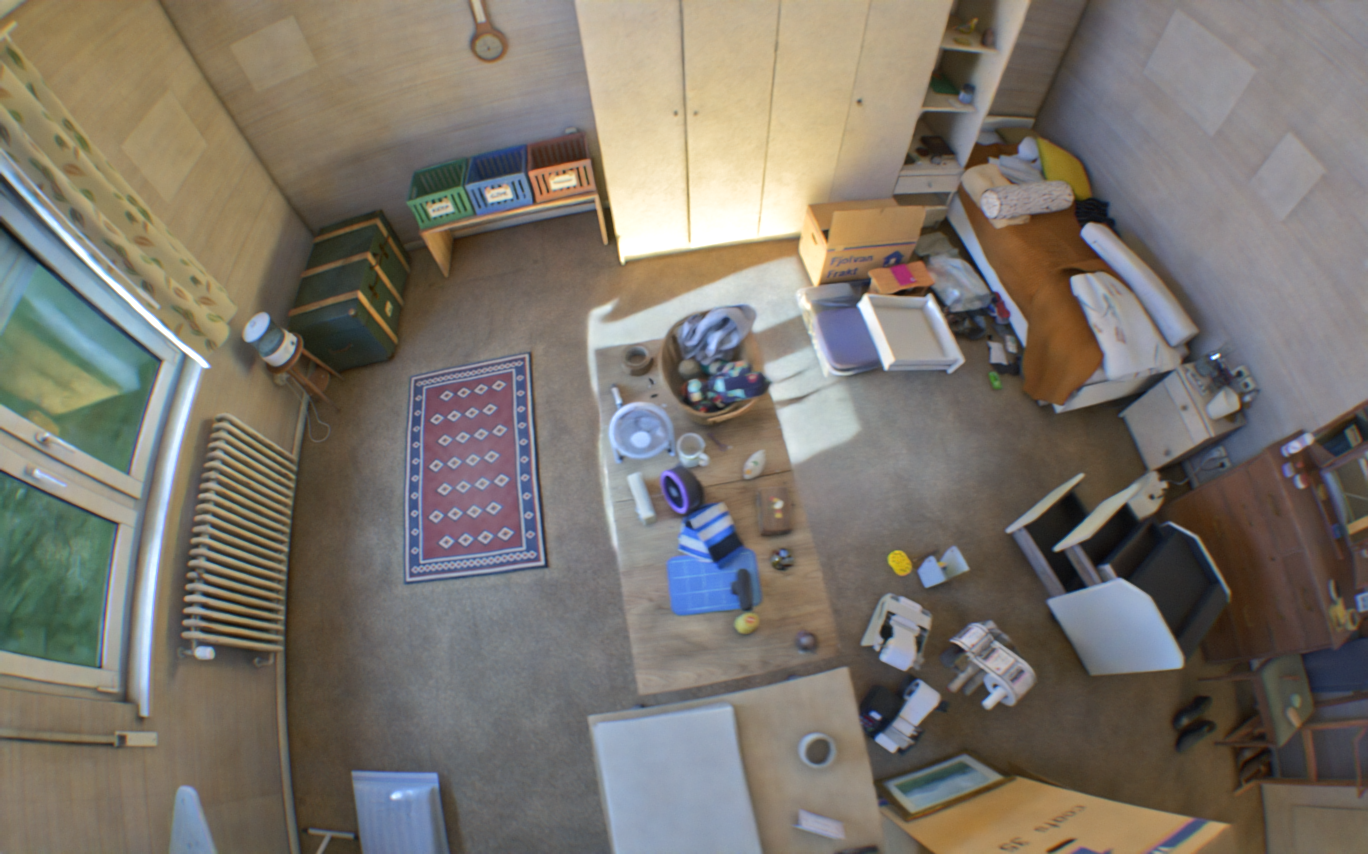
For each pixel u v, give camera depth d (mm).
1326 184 1130
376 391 2688
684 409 1613
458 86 2298
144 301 1362
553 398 2631
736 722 1283
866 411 2553
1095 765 1676
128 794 884
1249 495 1568
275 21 1630
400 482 2433
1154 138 2053
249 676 1726
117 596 1193
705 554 1531
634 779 1191
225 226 1992
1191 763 1577
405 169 2658
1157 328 2117
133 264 1242
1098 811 940
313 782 1726
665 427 1573
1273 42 1117
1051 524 2129
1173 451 2087
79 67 923
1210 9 1359
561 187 2674
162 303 1432
